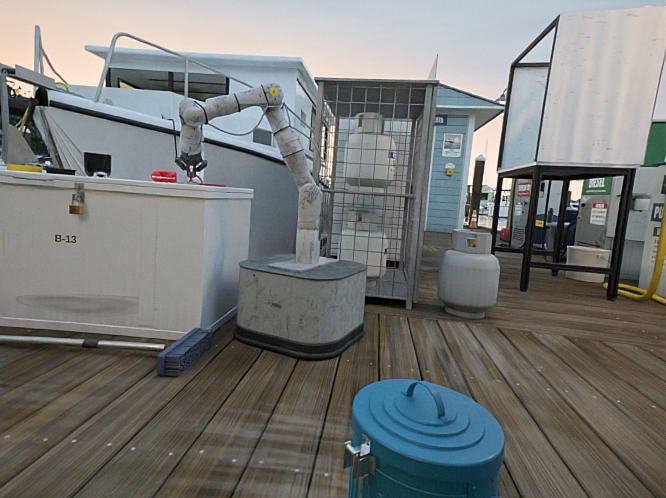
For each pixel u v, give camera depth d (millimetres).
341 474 873
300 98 4669
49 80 2549
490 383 1361
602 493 908
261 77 4444
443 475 497
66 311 1577
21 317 1601
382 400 619
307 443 965
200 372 1286
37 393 1138
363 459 530
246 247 1969
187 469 862
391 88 2098
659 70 2629
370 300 2301
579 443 1077
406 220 2989
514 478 919
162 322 1533
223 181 3504
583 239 4149
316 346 1420
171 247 1503
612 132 2683
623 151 2700
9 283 1594
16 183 1544
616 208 3755
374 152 2232
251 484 829
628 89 2667
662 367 1673
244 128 3805
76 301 1569
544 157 2748
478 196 10198
